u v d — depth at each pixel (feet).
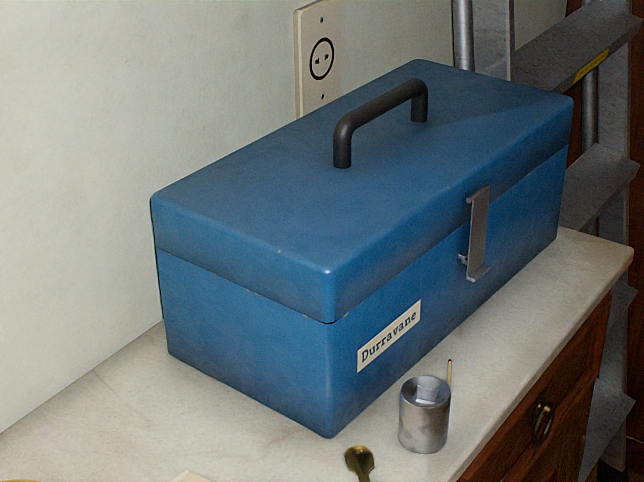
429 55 4.012
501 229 2.996
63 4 2.361
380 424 2.601
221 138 3.028
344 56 3.476
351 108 3.079
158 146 2.797
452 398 2.689
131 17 2.560
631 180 4.829
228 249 2.468
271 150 2.823
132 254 2.842
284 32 3.137
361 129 2.941
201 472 2.455
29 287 2.543
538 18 4.859
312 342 2.416
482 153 2.791
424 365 2.815
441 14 3.993
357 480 2.425
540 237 3.282
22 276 2.511
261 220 2.472
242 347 2.615
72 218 2.598
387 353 2.643
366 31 3.549
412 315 2.688
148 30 2.626
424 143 2.852
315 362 2.442
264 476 2.440
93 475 2.450
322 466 2.468
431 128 2.942
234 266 2.482
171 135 2.830
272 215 2.493
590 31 4.258
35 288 2.562
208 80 2.894
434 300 2.774
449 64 4.189
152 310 2.997
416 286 2.654
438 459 2.485
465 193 2.706
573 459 3.770
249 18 2.968
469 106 3.083
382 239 2.414
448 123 2.972
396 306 2.597
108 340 2.867
